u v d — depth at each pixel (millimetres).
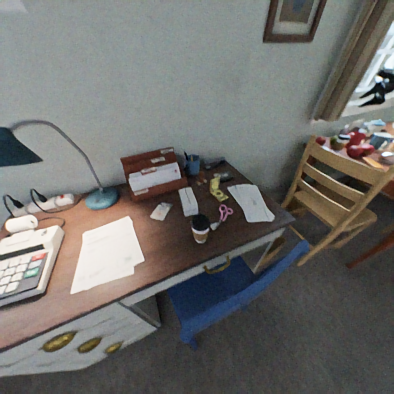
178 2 523
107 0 464
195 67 657
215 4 561
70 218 661
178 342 902
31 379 812
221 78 725
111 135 693
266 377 795
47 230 546
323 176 854
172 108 722
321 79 953
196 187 795
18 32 439
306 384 774
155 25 535
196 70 665
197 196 743
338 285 1100
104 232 598
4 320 402
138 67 586
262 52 724
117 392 772
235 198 722
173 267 493
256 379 791
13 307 423
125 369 829
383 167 868
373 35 739
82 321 449
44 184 710
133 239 571
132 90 622
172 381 794
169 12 529
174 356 860
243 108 867
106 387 785
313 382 778
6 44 443
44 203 690
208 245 547
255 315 986
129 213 673
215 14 578
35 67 490
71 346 536
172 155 790
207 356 857
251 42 681
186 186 801
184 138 840
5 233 611
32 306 424
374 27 728
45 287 452
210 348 880
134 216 659
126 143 739
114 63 554
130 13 497
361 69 819
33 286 431
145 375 811
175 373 814
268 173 1359
